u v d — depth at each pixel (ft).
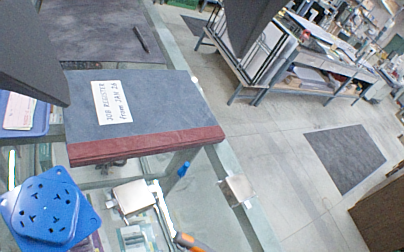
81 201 0.880
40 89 0.205
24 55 0.185
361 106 13.926
